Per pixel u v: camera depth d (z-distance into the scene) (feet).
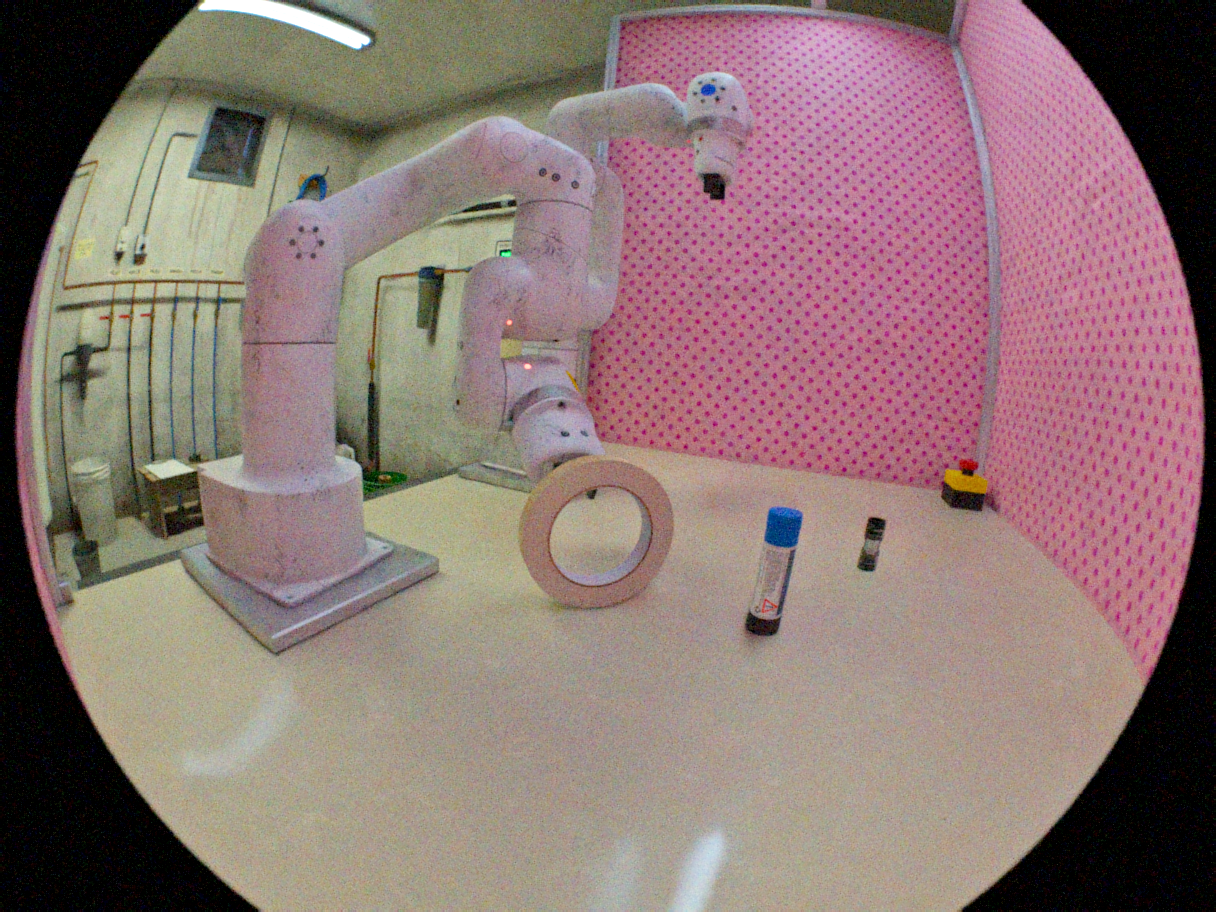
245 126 5.952
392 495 1.892
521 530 1.124
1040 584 1.235
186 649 0.659
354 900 0.293
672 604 1.249
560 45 6.197
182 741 0.416
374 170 9.006
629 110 1.882
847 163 2.620
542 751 0.686
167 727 0.421
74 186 2.136
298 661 0.776
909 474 2.737
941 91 2.221
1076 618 0.932
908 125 2.396
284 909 0.190
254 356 0.918
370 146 9.025
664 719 0.792
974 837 0.348
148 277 5.151
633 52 3.004
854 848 0.438
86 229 3.228
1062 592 1.134
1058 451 1.524
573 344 2.274
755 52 2.686
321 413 1.047
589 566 1.451
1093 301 1.171
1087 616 0.917
